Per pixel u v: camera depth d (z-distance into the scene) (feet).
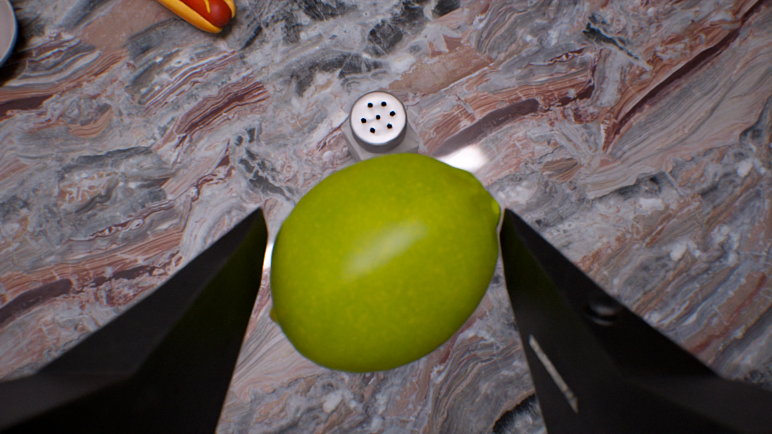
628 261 1.203
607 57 1.295
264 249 0.384
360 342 0.330
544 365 0.309
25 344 1.169
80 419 0.186
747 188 1.235
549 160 1.247
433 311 0.328
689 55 1.297
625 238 1.213
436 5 1.321
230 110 1.270
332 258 0.326
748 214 1.223
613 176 1.240
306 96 1.276
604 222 1.220
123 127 1.262
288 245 0.357
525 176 1.240
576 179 1.239
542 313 0.305
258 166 1.244
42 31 1.310
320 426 1.138
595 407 0.246
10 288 1.192
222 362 0.316
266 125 1.263
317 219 0.346
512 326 1.177
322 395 1.150
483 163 1.246
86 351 0.231
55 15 1.318
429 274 0.321
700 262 1.203
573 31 1.308
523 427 1.137
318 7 1.320
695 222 1.220
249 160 1.247
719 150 1.252
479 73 1.287
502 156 1.249
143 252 1.207
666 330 1.175
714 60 1.295
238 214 1.223
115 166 1.245
